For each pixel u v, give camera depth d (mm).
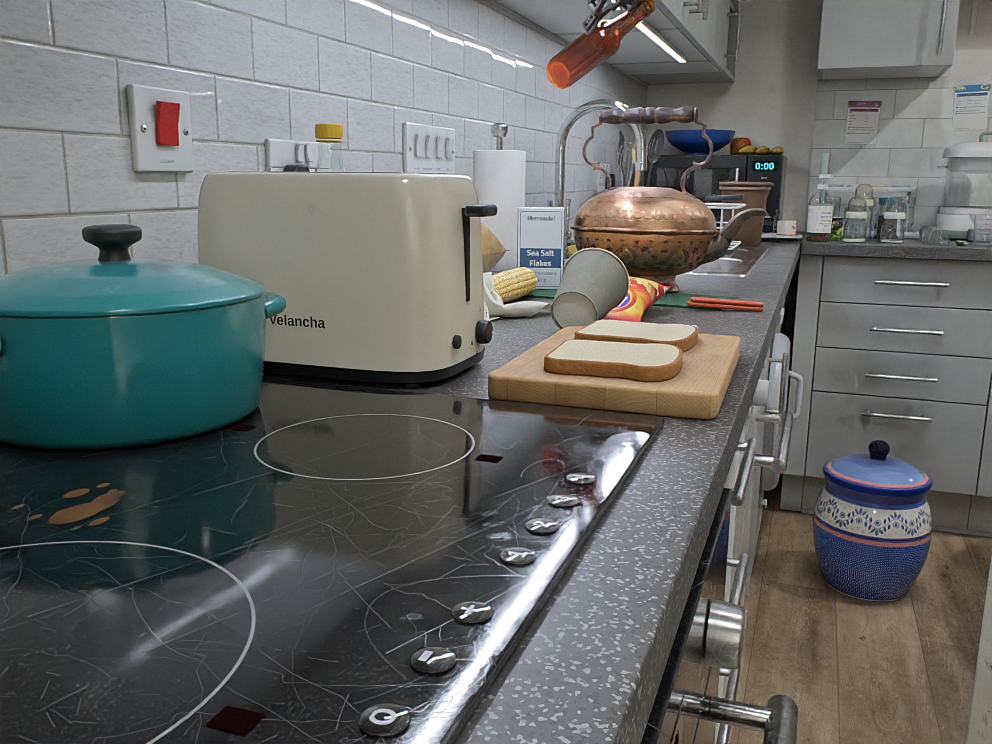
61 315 548
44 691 310
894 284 2599
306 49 1160
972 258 2518
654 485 543
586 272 1068
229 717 296
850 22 2761
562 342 823
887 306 2657
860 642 2111
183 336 582
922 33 2699
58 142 797
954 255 2533
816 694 1896
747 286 1559
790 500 2937
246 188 794
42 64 775
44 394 561
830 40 2790
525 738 297
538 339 1030
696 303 1264
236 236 804
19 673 322
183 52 941
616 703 317
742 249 2412
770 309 1284
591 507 489
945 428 2668
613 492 514
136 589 387
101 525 458
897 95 3039
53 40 783
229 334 613
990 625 1106
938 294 2602
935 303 2609
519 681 330
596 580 414
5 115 744
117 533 448
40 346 553
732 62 3192
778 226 2607
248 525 459
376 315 770
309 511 479
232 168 1035
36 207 781
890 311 2656
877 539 2242
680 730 450
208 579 398
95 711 299
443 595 384
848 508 2283
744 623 569
